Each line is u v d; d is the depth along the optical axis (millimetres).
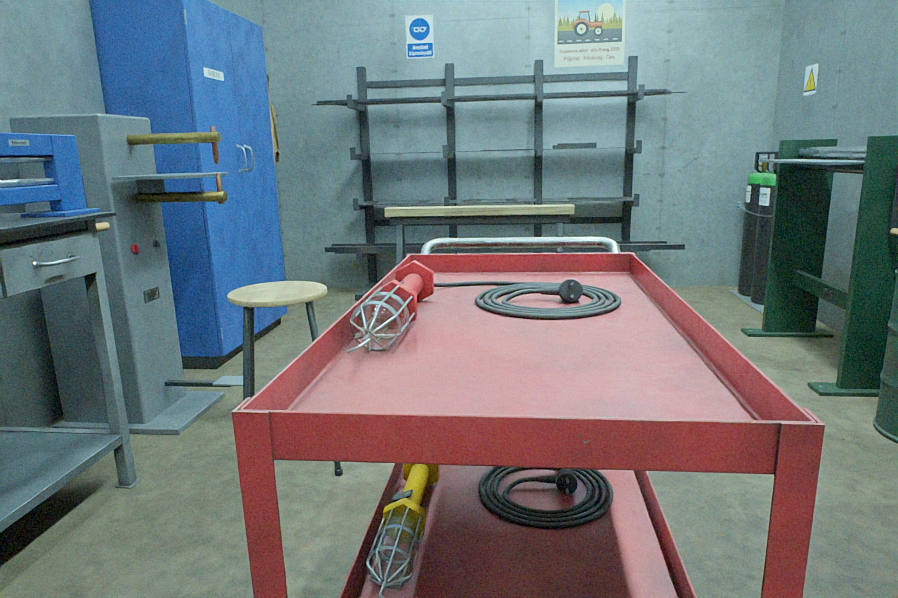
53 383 2600
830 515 1798
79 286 2367
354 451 497
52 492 1706
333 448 498
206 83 2975
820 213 3347
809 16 3920
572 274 1223
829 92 3665
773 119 4479
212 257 3040
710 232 4714
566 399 608
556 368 696
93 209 1869
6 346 2361
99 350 1939
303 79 4765
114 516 1882
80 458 1848
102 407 2484
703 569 1582
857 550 1639
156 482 2077
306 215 5018
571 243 1298
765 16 4327
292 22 4674
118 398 1987
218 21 3090
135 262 2412
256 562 529
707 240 4730
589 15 4445
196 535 1778
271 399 561
